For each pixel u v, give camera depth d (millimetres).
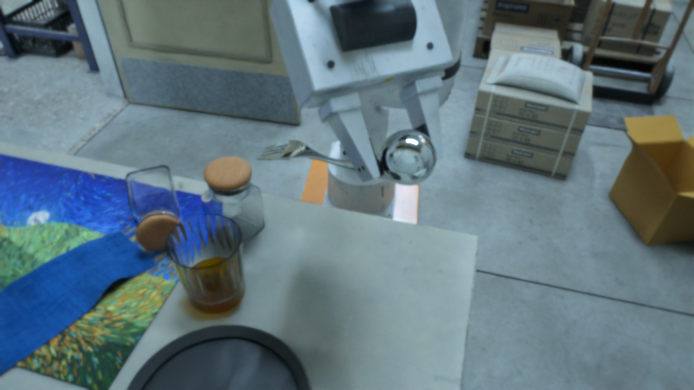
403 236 674
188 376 507
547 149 2036
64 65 2758
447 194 2024
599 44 2705
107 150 2203
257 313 583
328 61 391
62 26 2967
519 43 2462
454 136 2314
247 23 2065
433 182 2076
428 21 427
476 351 1513
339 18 387
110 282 590
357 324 574
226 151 2208
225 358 522
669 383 1439
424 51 422
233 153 2198
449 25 669
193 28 2132
